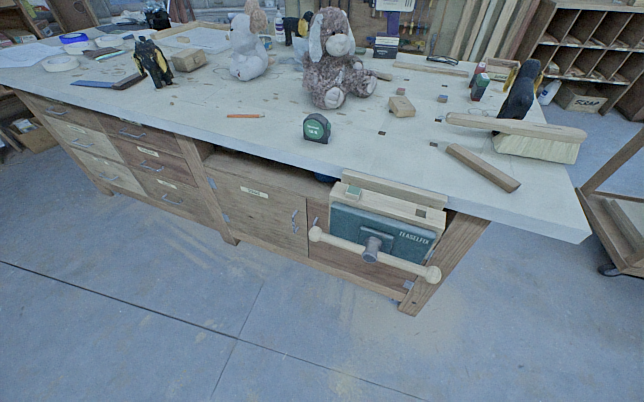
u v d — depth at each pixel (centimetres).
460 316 122.3
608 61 248.9
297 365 107.5
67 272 135.5
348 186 56.9
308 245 116.3
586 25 233.8
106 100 87.7
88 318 119.5
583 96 261.3
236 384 102.6
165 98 89.4
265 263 140.8
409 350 111.9
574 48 243.4
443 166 64.6
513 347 113.3
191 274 135.6
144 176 132.5
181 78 102.0
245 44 93.6
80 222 159.0
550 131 62.7
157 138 103.9
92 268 137.3
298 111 84.0
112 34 143.6
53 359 107.8
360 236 57.5
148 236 152.3
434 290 100.1
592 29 225.4
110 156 132.1
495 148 69.7
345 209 55.6
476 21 259.1
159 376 104.1
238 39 92.2
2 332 114.8
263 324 118.6
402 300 115.5
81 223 158.5
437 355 110.7
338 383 103.1
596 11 225.2
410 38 301.1
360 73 88.6
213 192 115.7
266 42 125.9
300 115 82.1
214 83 99.0
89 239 150.3
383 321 120.2
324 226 100.0
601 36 238.9
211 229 156.5
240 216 121.2
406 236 53.3
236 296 127.7
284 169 100.9
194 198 127.2
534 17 252.0
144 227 157.0
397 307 124.2
